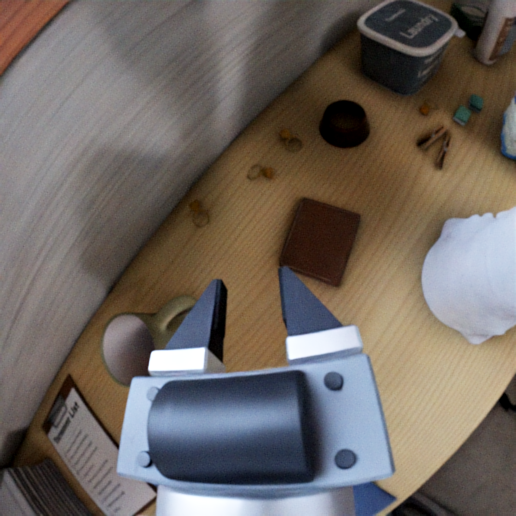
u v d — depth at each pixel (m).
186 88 0.319
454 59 0.388
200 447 0.057
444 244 0.299
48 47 0.158
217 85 0.354
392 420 0.291
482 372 0.270
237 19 0.289
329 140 0.405
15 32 0.115
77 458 0.388
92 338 0.445
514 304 0.159
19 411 0.402
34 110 0.188
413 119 0.383
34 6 0.111
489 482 0.719
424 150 0.367
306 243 0.365
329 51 0.465
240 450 0.056
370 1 0.438
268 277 0.386
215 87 0.354
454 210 0.334
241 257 0.404
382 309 0.333
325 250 0.356
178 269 0.428
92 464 0.377
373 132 0.397
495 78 0.354
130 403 0.084
